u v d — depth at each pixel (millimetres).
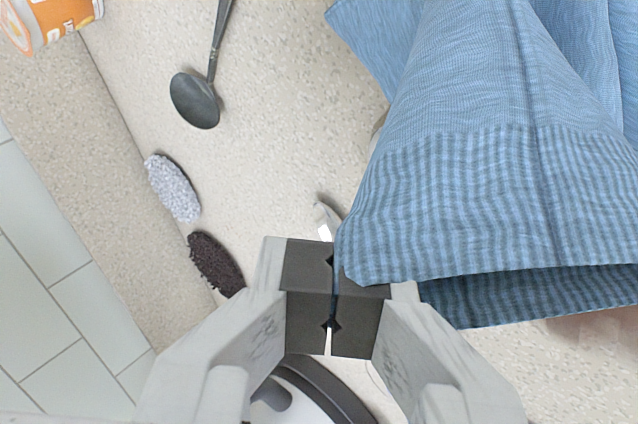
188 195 440
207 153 383
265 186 344
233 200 399
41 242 463
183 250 566
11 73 401
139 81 398
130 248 516
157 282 550
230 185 386
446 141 91
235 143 340
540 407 262
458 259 82
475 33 102
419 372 73
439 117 94
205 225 483
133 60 384
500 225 84
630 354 199
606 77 131
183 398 59
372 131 233
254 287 78
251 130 314
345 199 282
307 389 461
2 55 393
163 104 390
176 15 301
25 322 469
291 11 227
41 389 496
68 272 489
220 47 286
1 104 401
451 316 97
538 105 93
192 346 66
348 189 274
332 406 449
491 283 101
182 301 582
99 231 487
